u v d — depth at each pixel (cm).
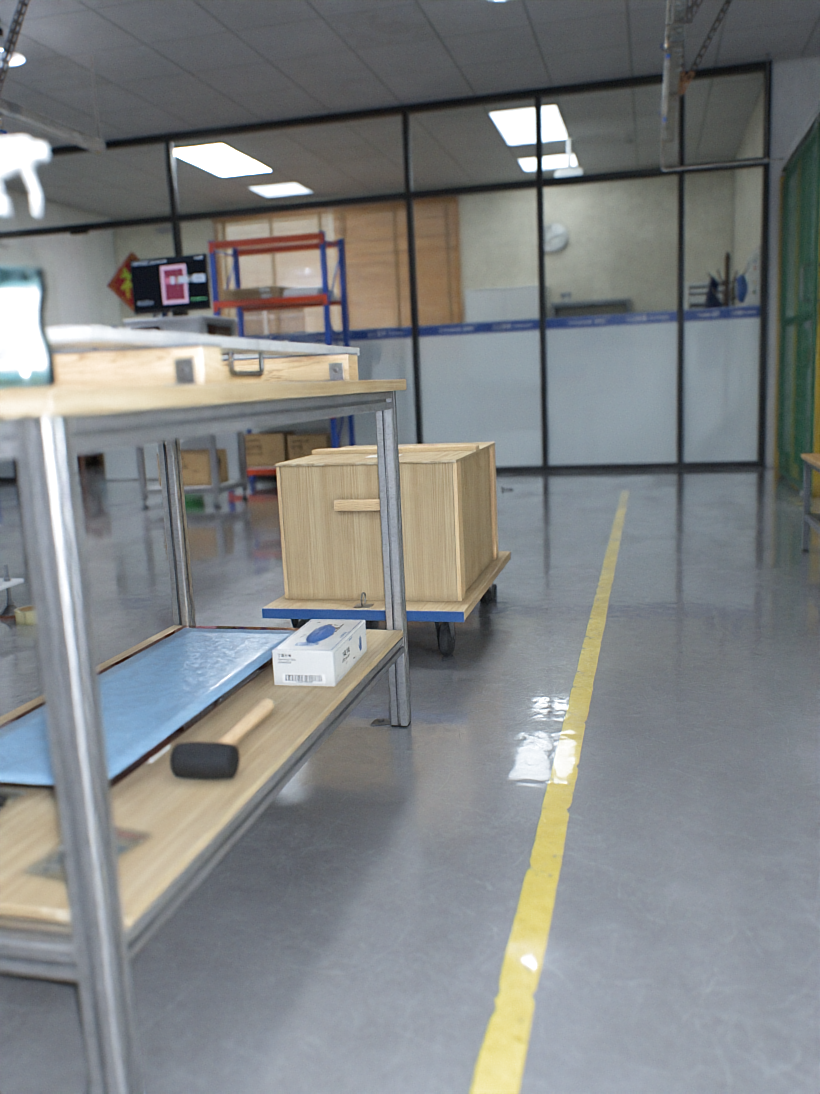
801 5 592.2
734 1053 109.3
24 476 89.4
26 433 88.6
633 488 647.0
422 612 259.9
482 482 308.5
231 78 681.2
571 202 1052.0
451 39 623.4
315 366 180.2
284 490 275.5
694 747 198.3
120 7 547.8
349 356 179.0
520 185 753.7
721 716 215.3
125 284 855.6
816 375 555.0
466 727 215.7
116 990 99.1
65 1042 116.3
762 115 756.5
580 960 127.9
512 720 218.8
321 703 166.3
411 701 235.0
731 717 214.4
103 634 315.2
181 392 108.8
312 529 275.6
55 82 672.5
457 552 266.1
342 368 178.6
